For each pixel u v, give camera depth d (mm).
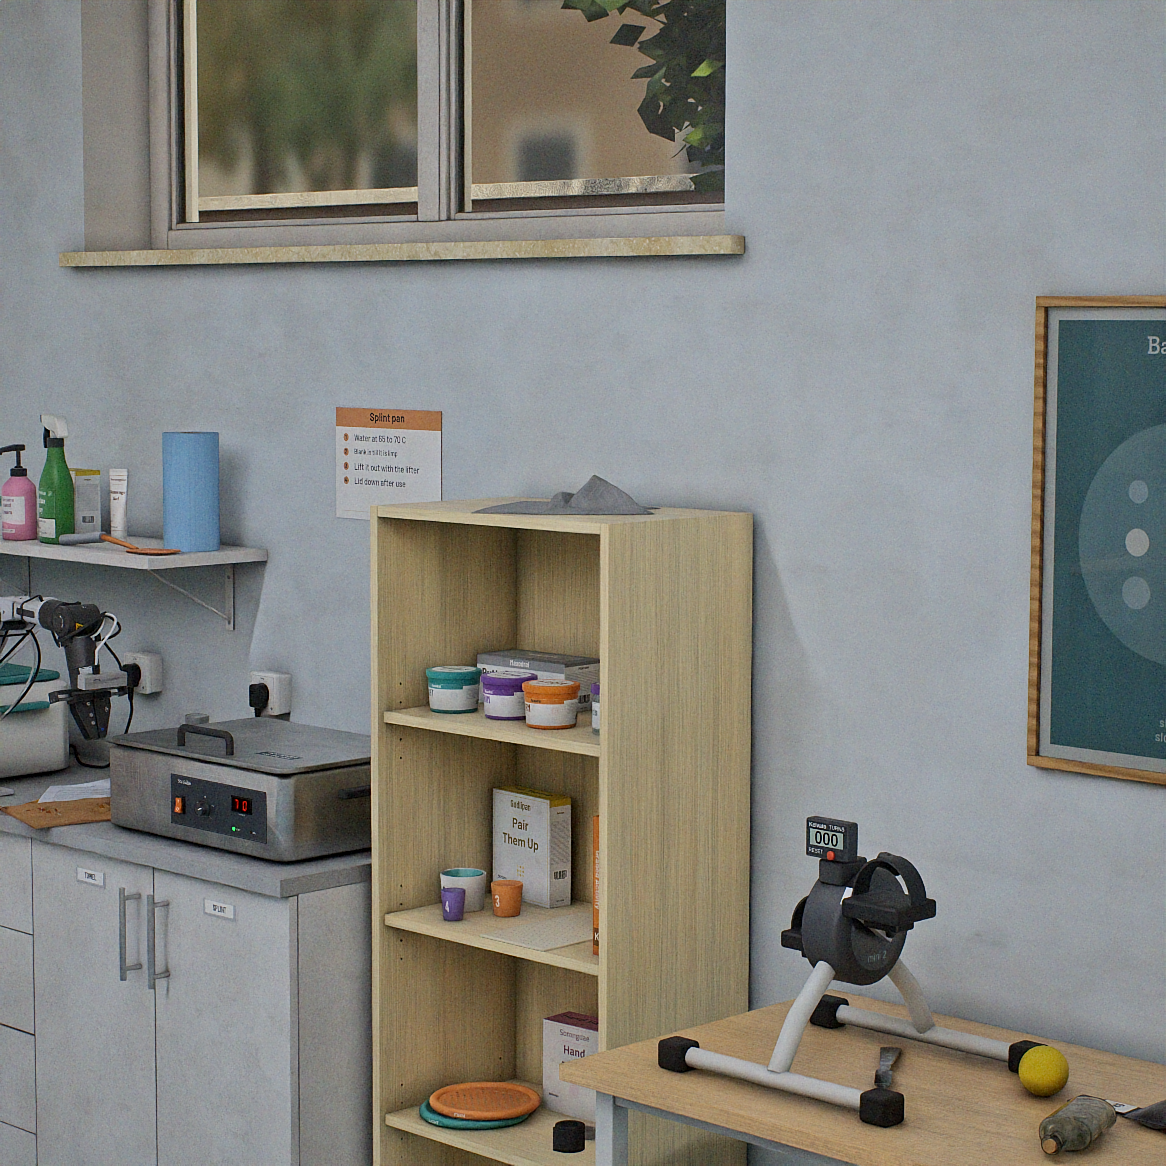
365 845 4696
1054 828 4014
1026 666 4030
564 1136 4402
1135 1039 3938
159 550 5162
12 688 5411
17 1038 5099
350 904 4588
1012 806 4065
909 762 4198
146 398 5531
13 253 5834
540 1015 4789
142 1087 4823
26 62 5751
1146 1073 3842
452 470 4893
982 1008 4131
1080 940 3995
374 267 5006
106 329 5613
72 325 5698
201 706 5471
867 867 3693
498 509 4400
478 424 4836
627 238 4499
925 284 4113
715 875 4369
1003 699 4063
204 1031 4681
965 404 4076
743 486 4401
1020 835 4058
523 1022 4822
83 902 4914
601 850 4189
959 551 4102
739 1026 4090
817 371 4275
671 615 4248
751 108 4334
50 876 4984
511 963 4815
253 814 4614
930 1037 3947
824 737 4316
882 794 4240
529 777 4767
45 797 5225
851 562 4252
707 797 4341
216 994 4649
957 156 4055
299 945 4513
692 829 4321
